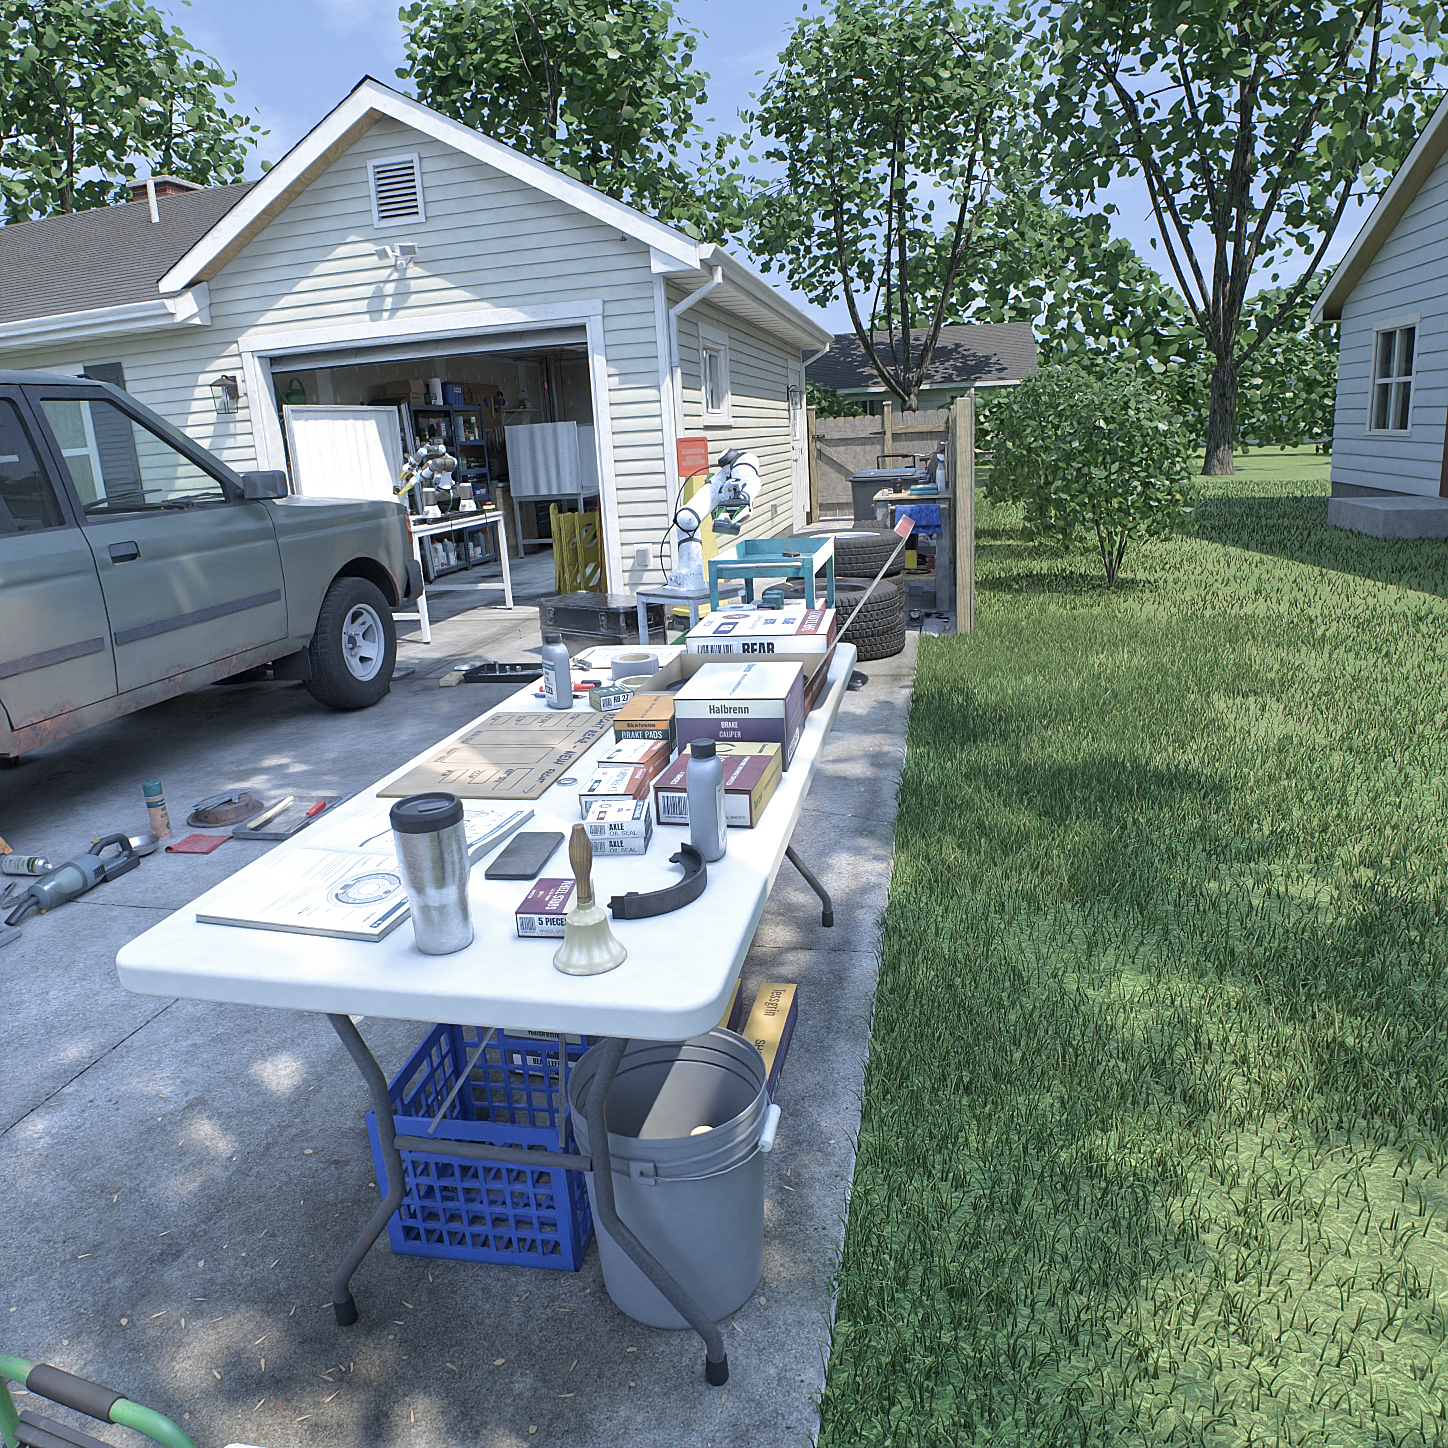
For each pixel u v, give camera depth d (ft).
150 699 12.874
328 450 24.328
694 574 15.723
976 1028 7.267
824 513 48.485
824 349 45.024
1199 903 8.941
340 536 16.792
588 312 23.717
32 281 29.949
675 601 15.395
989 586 26.648
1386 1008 7.130
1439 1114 5.738
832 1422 4.430
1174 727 13.895
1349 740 13.034
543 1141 5.152
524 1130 5.151
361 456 25.741
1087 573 27.500
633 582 25.363
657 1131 5.639
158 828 12.021
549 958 3.757
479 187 23.467
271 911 4.177
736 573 13.212
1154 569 28.195
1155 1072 6.743
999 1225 5.366
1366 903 8.616
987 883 9.453
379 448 26.485
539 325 24.098
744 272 25.522
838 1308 4.978
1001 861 10.120
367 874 4.464
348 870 4.513
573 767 5.967
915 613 22.556
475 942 3.909
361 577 18.702
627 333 23.716
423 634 23.435
